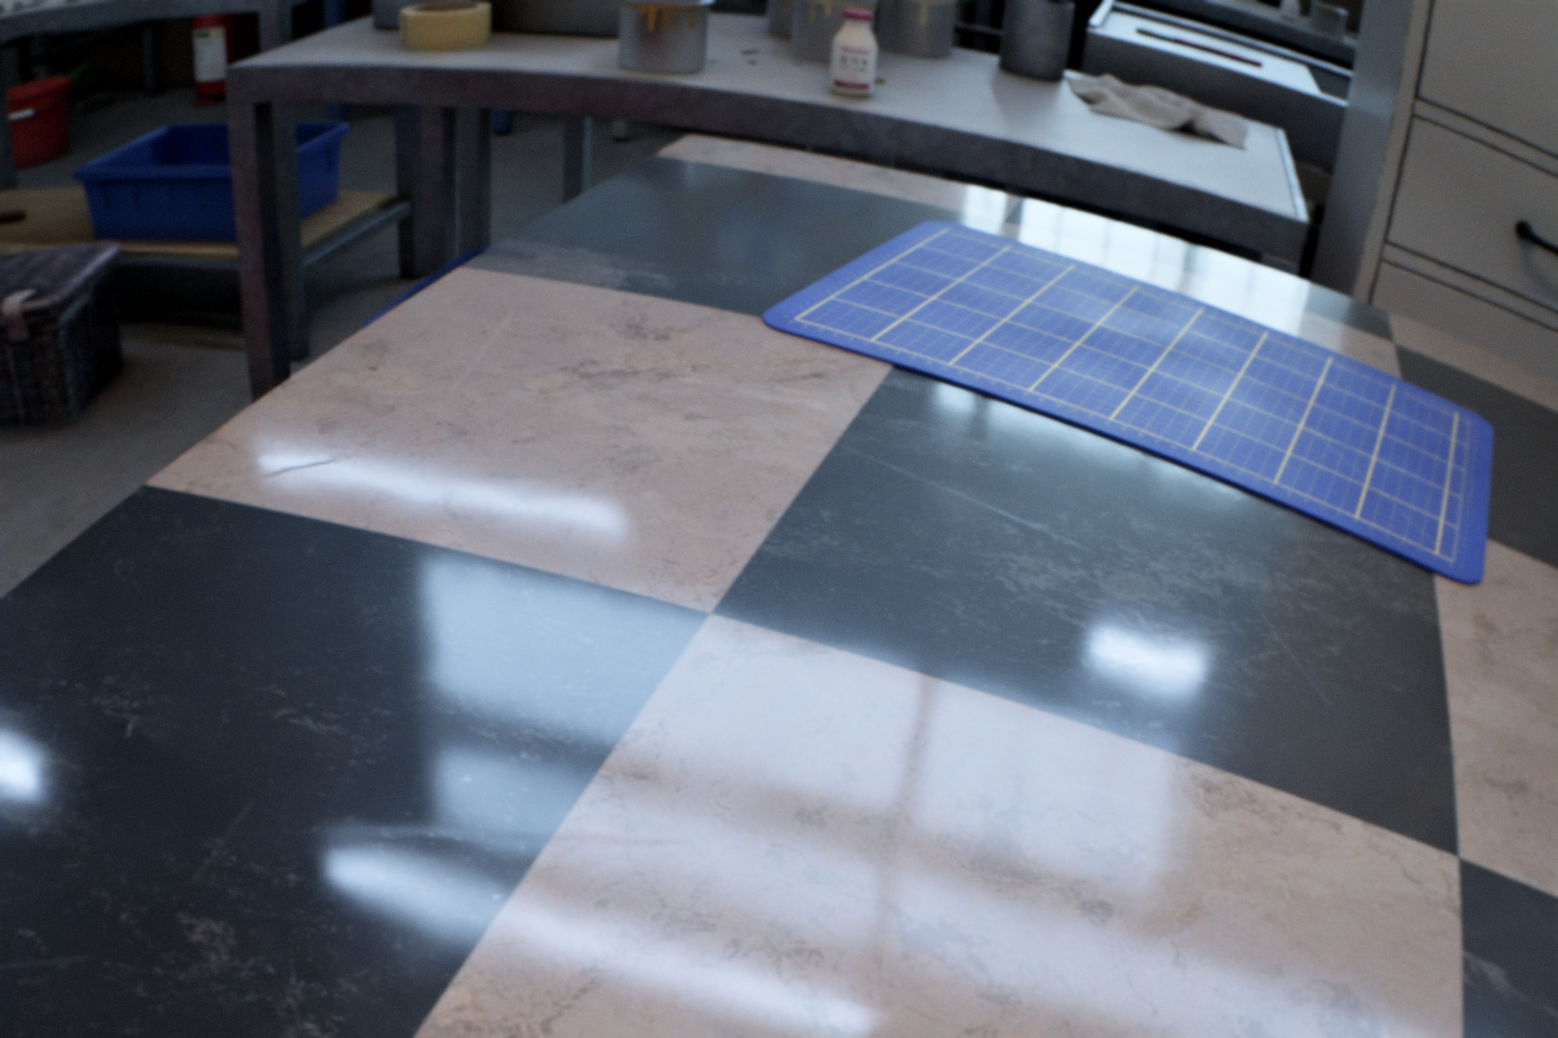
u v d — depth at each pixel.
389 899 0.465
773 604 0.588
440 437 0.682
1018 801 0.511
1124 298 0.884
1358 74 1.292
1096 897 0.480
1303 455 0.735
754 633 0.573
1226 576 0.633
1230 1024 0.443
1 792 0.495
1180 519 0.668
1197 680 0.571
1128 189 1.169
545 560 0.605
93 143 3.748
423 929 0.457
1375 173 1.154
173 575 0.593
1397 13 1.045
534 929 0.458
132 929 0.451
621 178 1.005
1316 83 1.652
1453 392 0.861
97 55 4.223
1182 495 0.686
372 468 0.659
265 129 1.433
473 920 0.460
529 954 0.451
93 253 2.245
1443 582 0.657
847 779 0.514
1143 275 0.934
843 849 0.489
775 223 0.939
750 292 0.835
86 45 3.742
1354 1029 0.444
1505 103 1.001
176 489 0.646
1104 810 0.511
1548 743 0.567
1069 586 0.614
